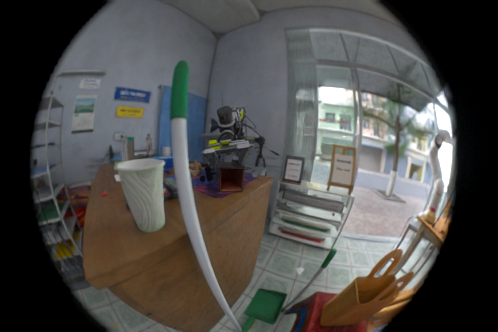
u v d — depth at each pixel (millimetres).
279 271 801
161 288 110
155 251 114
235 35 1492
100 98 582
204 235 203
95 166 699
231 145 437
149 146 926
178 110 137
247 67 1511
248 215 370
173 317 109
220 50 1708
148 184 132
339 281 546
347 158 906
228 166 336
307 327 139
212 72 1865
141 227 136
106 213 136
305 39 988
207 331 239
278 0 713
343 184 882
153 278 102
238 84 1634
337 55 1324
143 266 94
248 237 412
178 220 192
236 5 827
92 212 115
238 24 1322
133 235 123
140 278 84
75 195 374
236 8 898
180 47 1185
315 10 656
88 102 459
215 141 454
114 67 566
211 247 225
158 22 650
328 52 1371
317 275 308
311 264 828
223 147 451
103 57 364
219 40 1684
